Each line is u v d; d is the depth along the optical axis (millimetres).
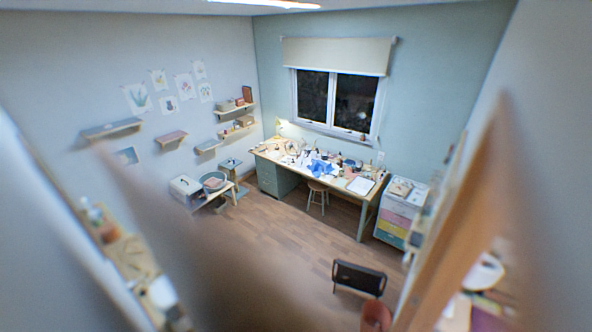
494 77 1186
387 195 2317
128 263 1678
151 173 2626
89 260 602
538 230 214
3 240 185
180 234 332
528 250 196
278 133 3744
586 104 219
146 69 2271
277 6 1812
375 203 3027
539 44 494
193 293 521
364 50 2297
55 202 749
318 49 2600
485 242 853
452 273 997
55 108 1842
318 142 3291
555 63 349
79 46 1845
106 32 1950
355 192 2413
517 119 443
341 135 2994
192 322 915
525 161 320
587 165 184
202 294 446
